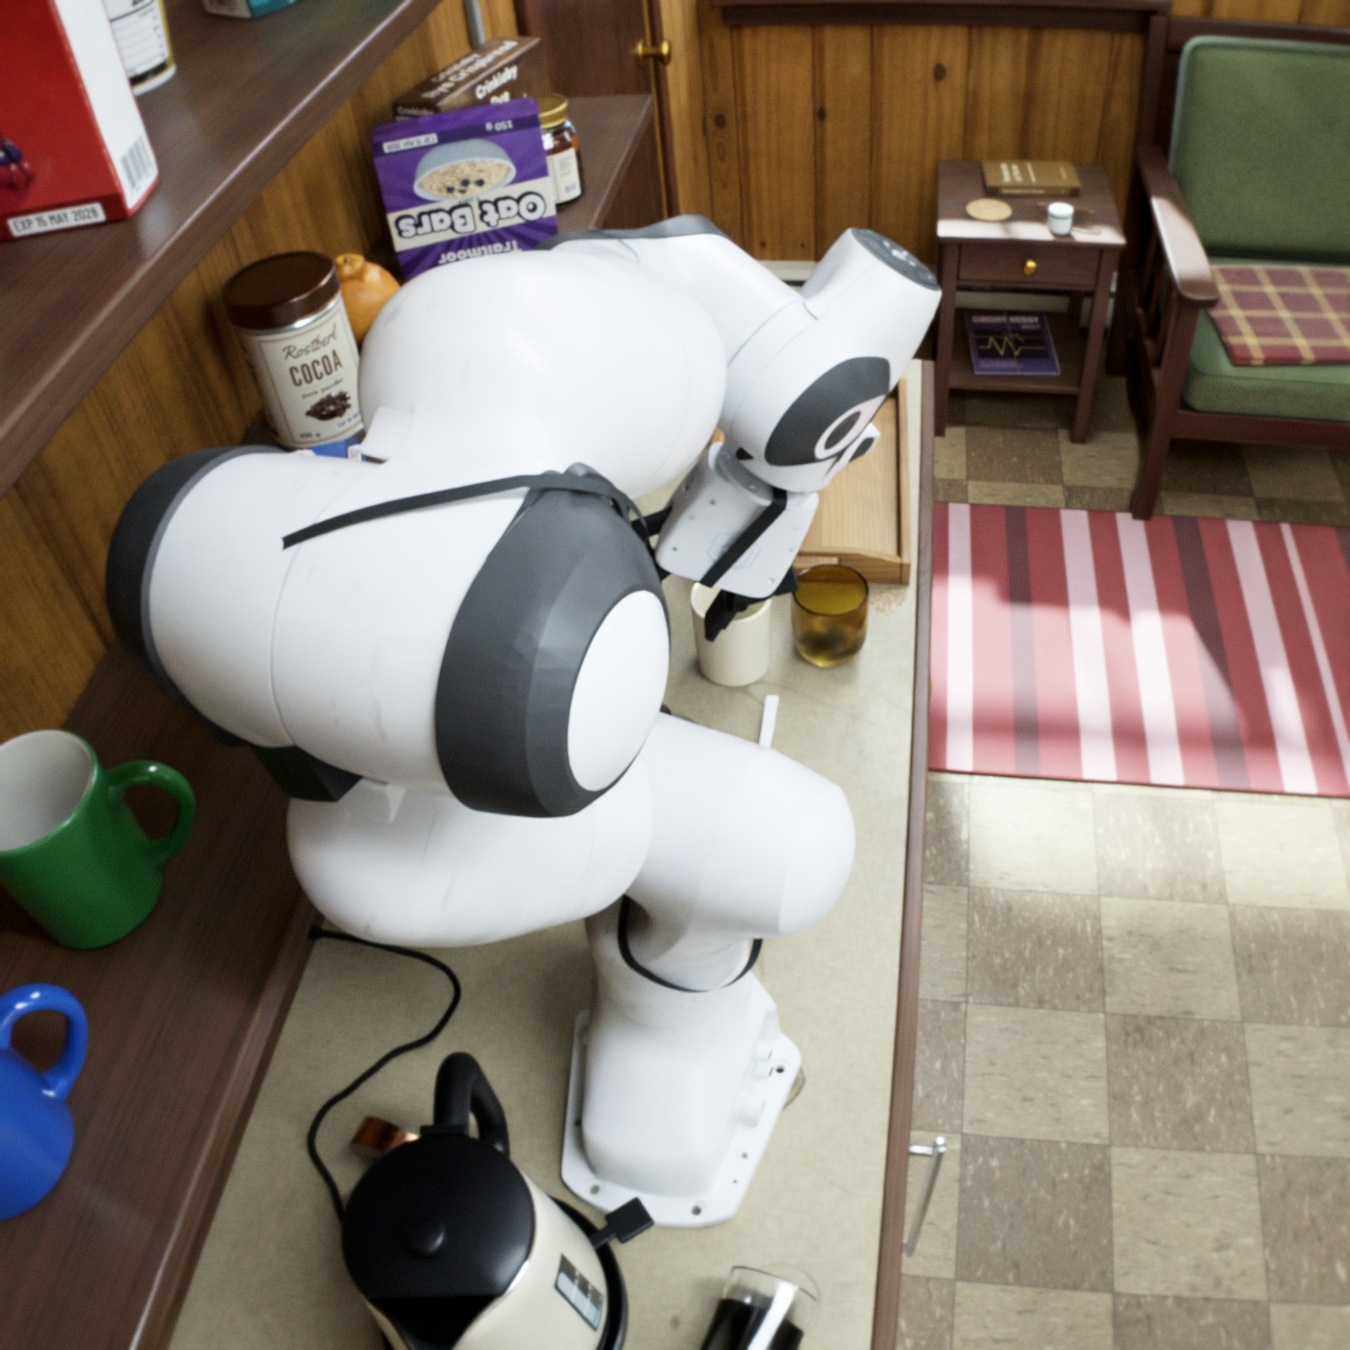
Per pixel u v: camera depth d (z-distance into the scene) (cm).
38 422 39.4
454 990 99.7
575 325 42.7
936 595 256.4
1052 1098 180.3
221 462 42.7
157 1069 56.3
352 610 37.2
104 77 45.2
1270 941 193.8
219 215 49.4
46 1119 51.5
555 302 42.5
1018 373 282.8
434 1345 65.6
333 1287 86.1
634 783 57.8
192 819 61.6
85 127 44.8
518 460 40.9
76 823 55.6
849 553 129.2
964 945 200.4
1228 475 275.8
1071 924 200.7
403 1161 70.4
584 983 102.4
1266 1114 173.8
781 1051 95.2
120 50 57.6
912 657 124.1
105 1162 53.1
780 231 317.2
